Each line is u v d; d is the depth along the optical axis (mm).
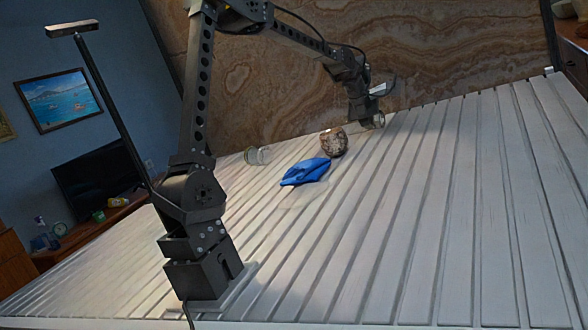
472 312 417
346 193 845
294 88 1468
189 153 632
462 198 639
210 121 1691
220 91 1611
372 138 1149
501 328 385
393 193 751
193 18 714
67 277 986
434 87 1261
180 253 611
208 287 599
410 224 622
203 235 603
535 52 1114
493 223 545
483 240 518
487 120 938
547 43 1095
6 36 2960
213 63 1574
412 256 563
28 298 943
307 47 951
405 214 658
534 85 1059
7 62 2930
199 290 611
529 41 1110
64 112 3222
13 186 2799
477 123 965
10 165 2809
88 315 738
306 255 653
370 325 453
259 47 1464
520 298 422
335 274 569
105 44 3706
